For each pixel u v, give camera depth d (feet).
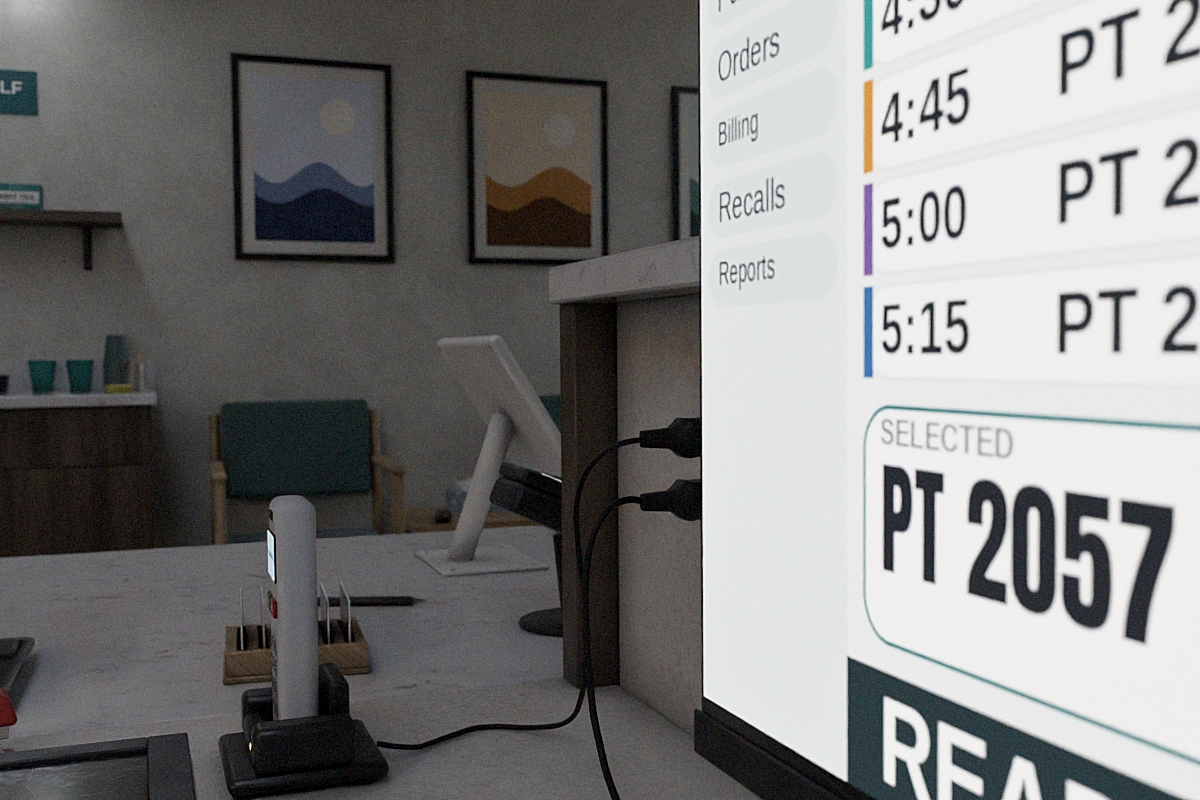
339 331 13.042
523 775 2.499
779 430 1.182
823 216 1.098
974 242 0.901
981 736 0.906
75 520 10.732
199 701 3.054
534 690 3.127
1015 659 0.869
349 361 13.091
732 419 1.276
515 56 13.619
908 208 0.977
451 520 12.115
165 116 12.354
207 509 12.631
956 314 0.923
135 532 10.910
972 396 0.907
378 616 4.024
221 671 3.342
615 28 14.024
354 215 13.014
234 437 12.326
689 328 2.719
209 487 12.631
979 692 0.907
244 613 4.089
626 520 3.099
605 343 3.125
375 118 13.058
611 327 3.129
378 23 13.073
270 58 12.637
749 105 1.225
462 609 4.123
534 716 2.903
